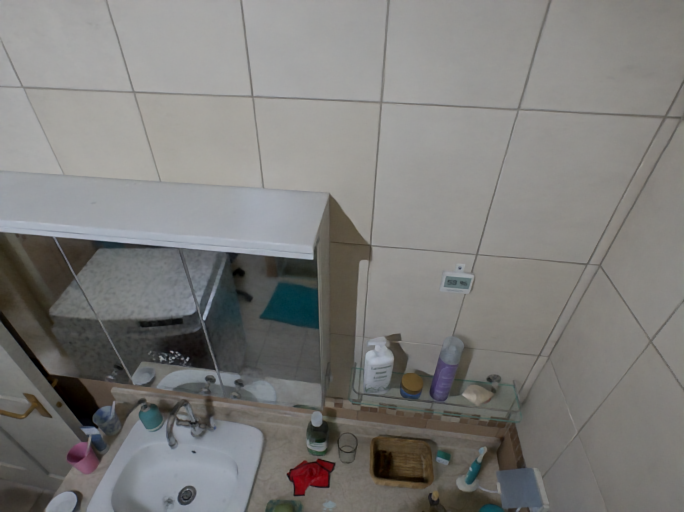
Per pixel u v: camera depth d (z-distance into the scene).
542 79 0.655
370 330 1.104
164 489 1.390
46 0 0.685
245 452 1.365
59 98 0.797
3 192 0.839
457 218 0.844
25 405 1.394
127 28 0.695
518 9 0.600
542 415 1.078
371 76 0.690
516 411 1.043
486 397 1.085
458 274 0.920
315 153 0.797
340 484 1.303
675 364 0.629
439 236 0.879
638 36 0.601
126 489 1.328
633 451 0.708
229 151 0.820
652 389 0.675
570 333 0.968
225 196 0.829
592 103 0.667
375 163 0.792
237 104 0.755
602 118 0.681
